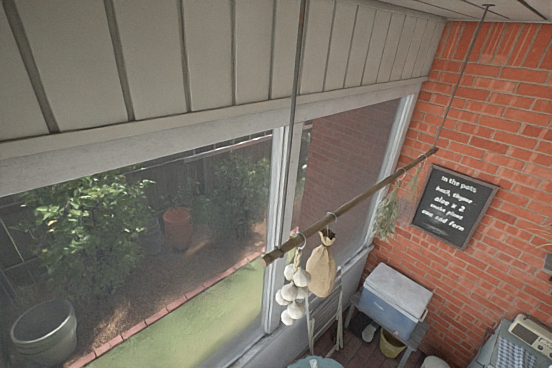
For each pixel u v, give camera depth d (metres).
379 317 2.340
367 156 1.823
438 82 1.820
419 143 2.022
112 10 0.538
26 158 0.550
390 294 2.190
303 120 1.126
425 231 2.165
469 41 1.639
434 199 2.048
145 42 0.592
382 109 1.700
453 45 1.700
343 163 1.618
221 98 0.782
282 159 1.159
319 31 0.950
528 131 1.572
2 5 0.435
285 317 0.813
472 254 1.991
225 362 1.578
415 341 2.246
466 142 1.805
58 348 2.149
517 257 1.798
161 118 0.677
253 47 0.789
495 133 1.682
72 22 0.499
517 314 1.899
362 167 1.837
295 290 0.732
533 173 1.612
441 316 2.316
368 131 1.684
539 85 1.487
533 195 1.642
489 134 1.704
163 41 0.616
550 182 1.571
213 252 1.122
